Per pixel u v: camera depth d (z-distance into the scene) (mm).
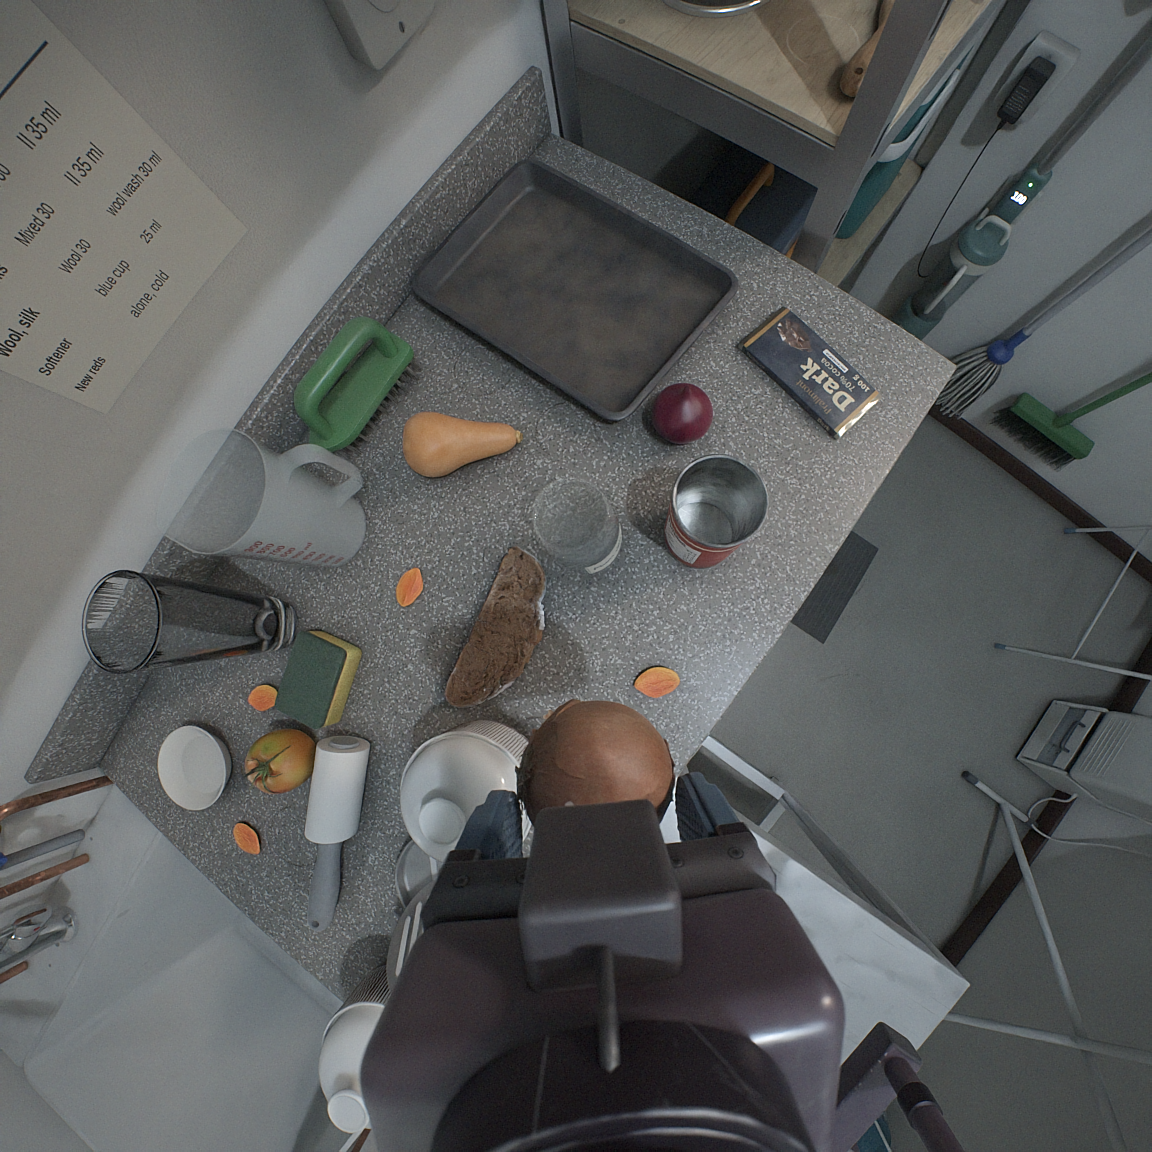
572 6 323
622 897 67
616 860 77
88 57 179
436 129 343
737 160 592
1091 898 954
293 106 257
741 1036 60
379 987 328
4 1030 459
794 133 318
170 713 419
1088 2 475
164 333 278
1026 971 976
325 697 375
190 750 409
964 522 1248
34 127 178
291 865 403
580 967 66
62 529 293
